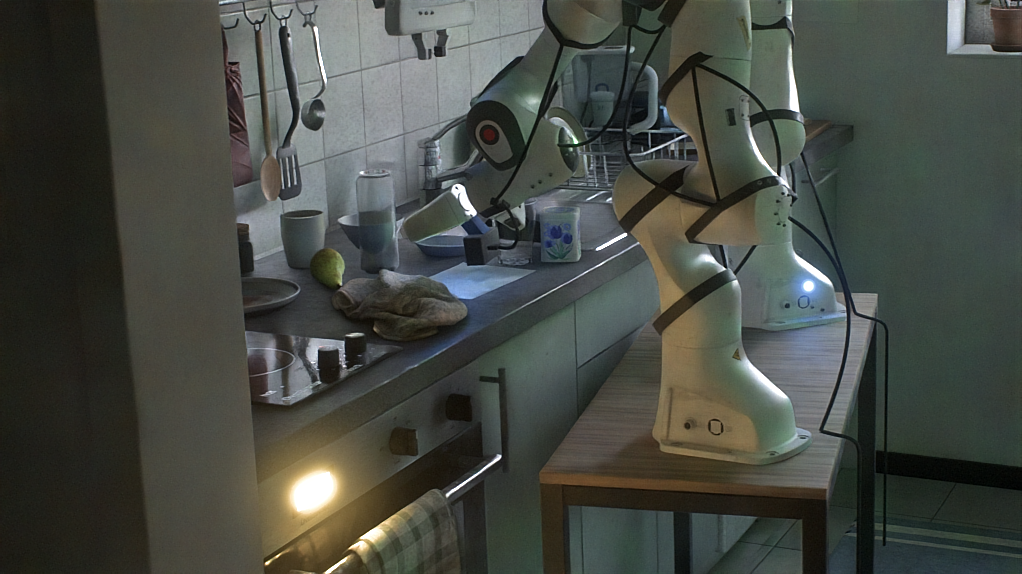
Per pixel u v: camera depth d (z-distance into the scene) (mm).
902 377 4398
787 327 2938
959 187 4220
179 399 1458
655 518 3374
